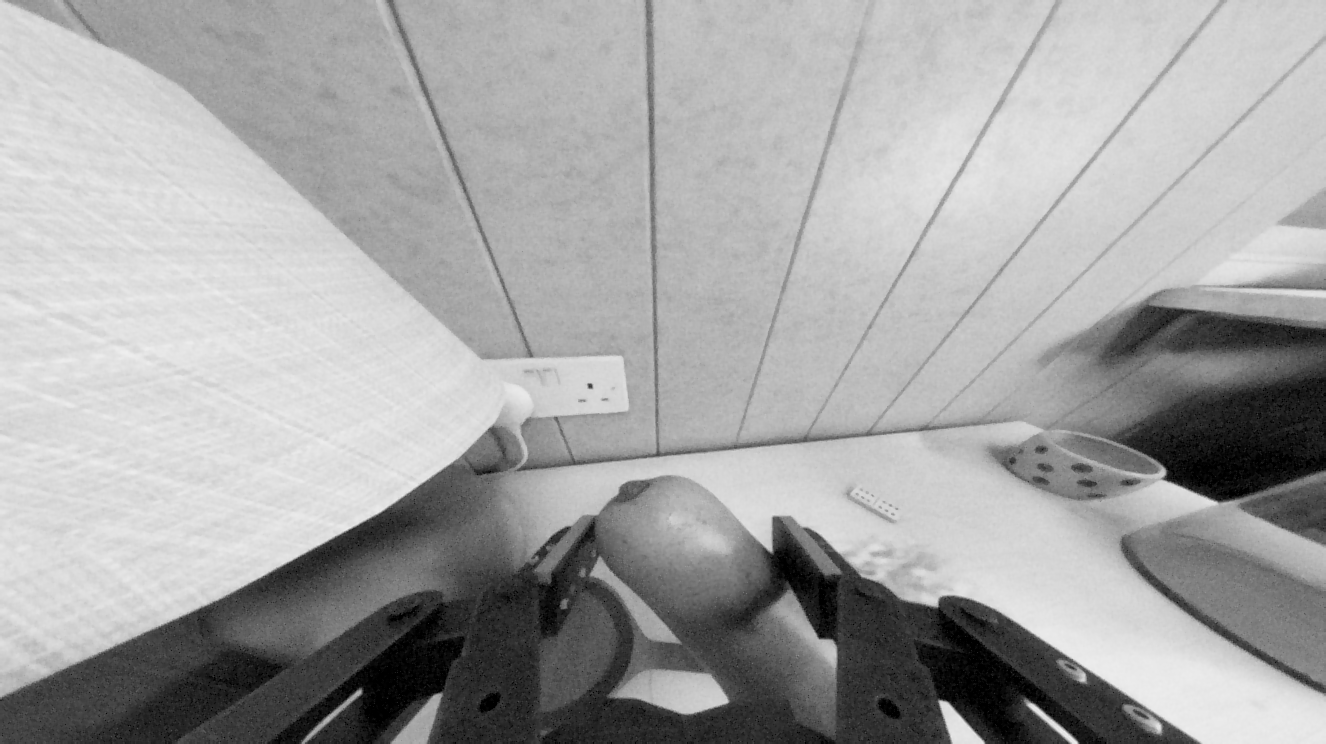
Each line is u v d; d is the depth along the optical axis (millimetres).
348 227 158
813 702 74
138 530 50
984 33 149
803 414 363
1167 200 238
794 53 142
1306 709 168
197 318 55
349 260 86
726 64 141
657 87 142
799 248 212
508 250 179
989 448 398
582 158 155
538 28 124
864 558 244
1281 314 262
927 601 215
